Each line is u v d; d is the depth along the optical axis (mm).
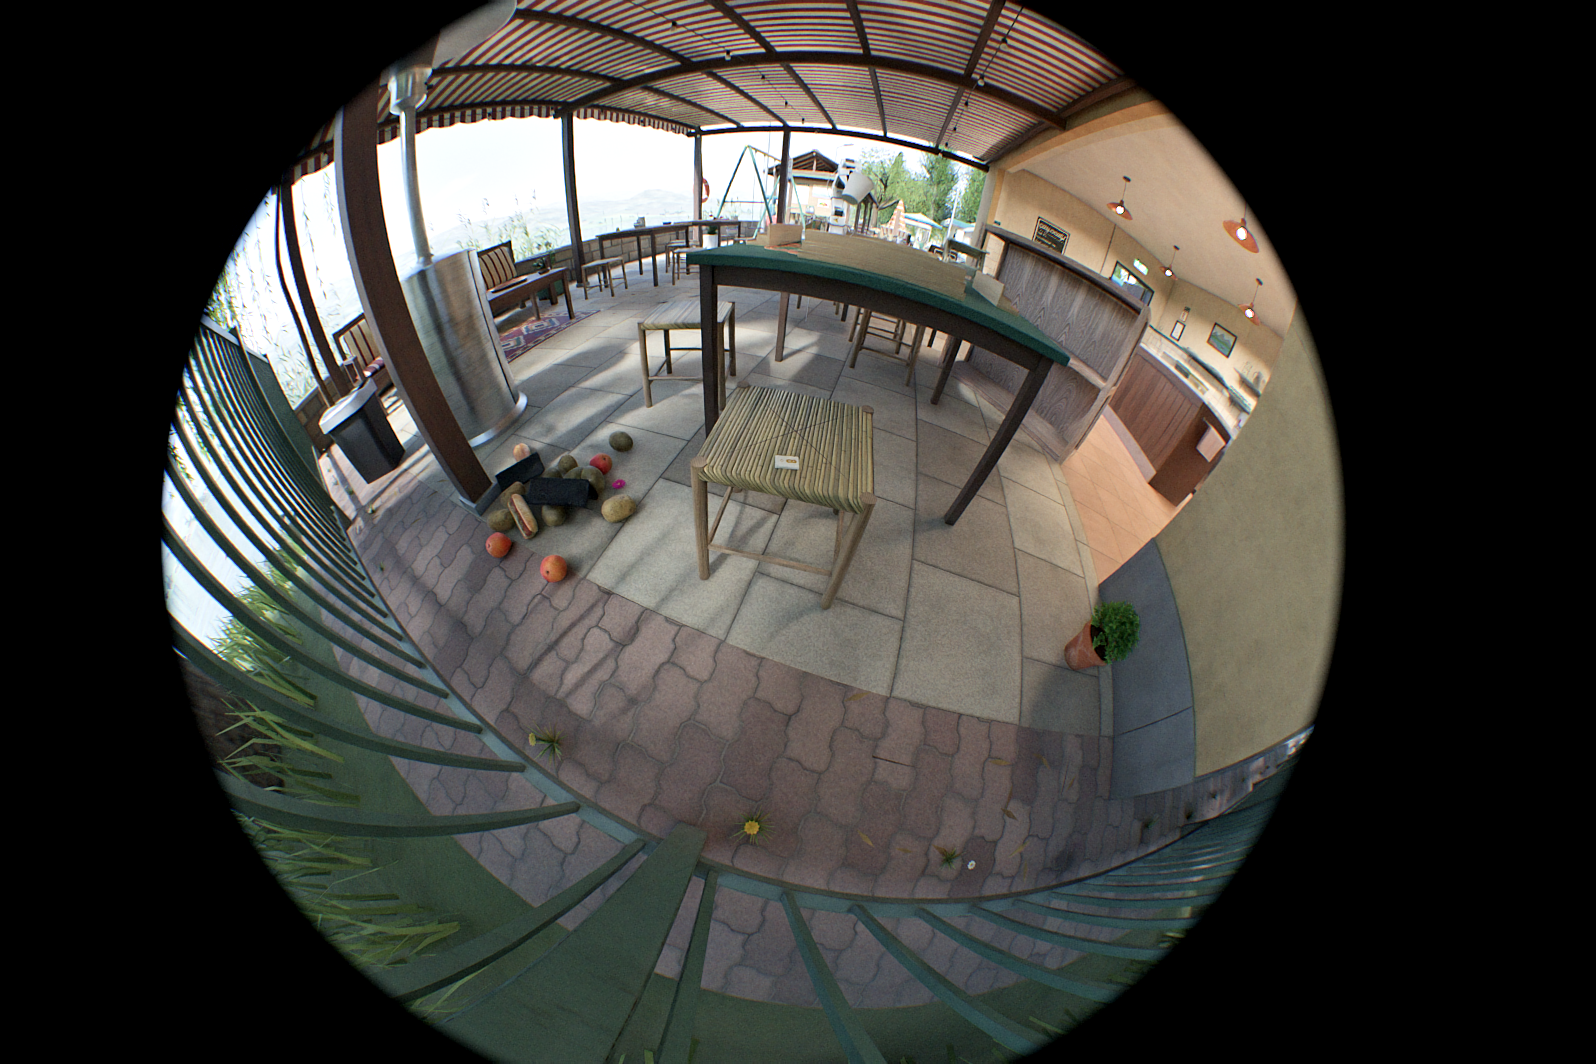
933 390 1562
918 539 938
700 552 730
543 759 526
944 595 825
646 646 714
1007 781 509
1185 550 436
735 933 334
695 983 83
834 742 604
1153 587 552
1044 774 498
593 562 836
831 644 740
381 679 519
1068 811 411
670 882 224
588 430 1183
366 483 992
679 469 1061
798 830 488
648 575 825
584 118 1476
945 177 11286
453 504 932
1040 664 689
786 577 843
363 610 371
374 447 897
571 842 423
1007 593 831
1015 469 1210
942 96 860
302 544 248
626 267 3746
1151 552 591
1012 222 2536
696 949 130
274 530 147
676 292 2519
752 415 647
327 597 602
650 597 789
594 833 447
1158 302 1745
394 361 440
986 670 692
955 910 251
